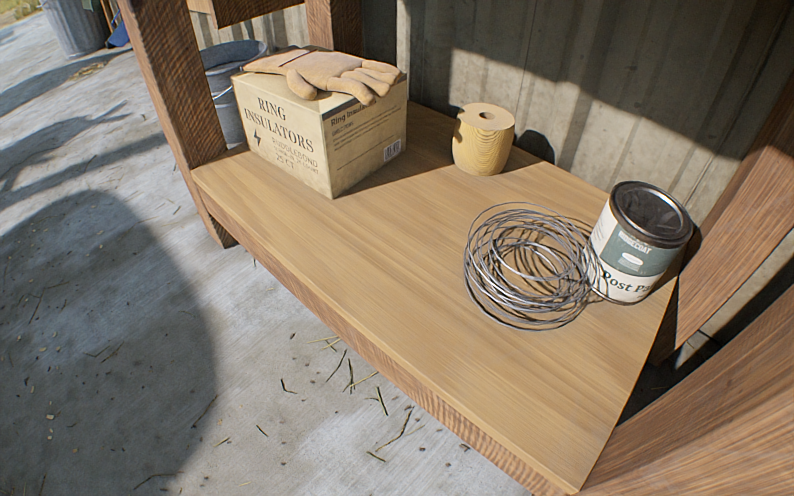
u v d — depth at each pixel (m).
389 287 0.480
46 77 1.824
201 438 0.541
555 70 0.607
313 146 0.533
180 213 0.900
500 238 0.535
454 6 0.659
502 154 0.604
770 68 0.358
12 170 1.095
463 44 0.703
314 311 0.557
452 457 0.537
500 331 0.437
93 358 0.623
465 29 0.679
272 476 0.512
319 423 0.573
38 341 0.635
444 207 0.579
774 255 0.479
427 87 0.793
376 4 0.780
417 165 0.650
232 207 0.581
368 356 0.499
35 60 2.200
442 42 0.712
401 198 0.592
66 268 0.774
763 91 0.377
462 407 0.379
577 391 0.383
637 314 0.447
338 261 0.508
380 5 0.775
